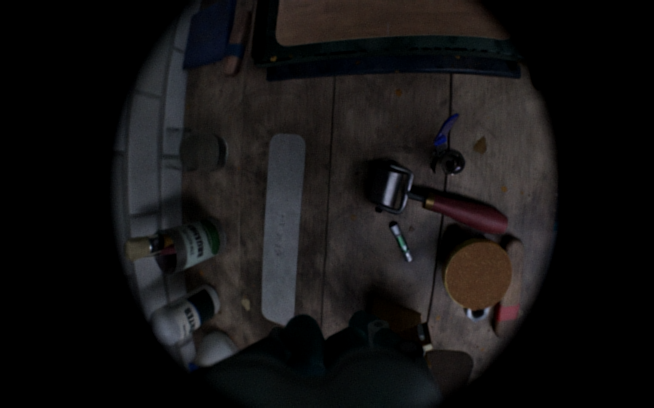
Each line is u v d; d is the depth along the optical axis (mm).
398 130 292
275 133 348
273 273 361
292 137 337
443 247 282
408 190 271
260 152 358
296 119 335
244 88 364
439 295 286
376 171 276
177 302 336
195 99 399
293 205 343
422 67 266
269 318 371
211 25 373
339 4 221
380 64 282
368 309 318
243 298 388
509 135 249
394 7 205
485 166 261
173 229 308
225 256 394
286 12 240
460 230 275
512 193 252
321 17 228
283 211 349
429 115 279
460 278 238
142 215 355
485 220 237
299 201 339
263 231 365
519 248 237
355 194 314
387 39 212
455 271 240
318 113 324
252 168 364
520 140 245
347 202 318
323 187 328
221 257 398
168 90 382
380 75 294
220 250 385
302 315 107
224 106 377
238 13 339
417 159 286
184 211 423
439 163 237
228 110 374
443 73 269
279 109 343
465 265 236
